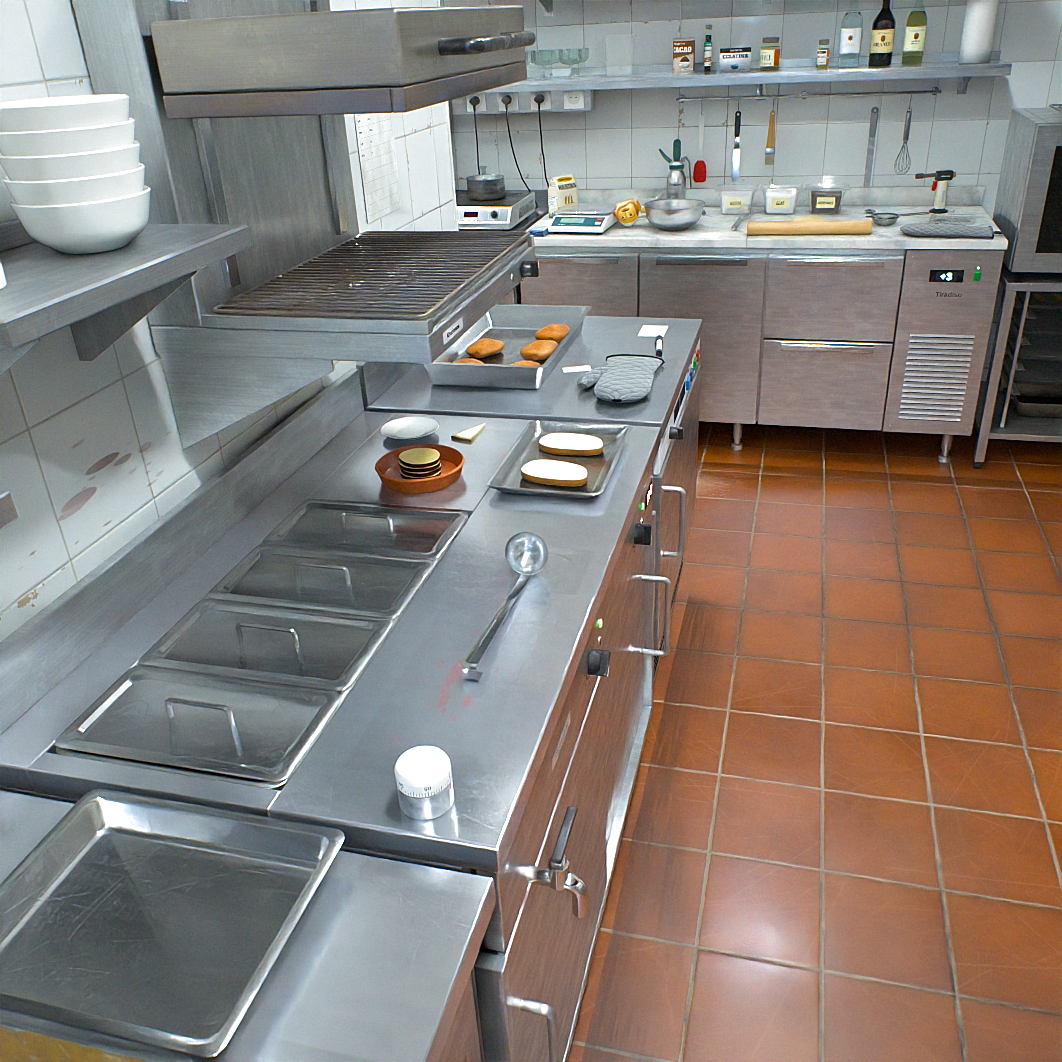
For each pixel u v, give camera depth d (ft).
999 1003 5.964
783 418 12.862
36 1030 2.675
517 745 3.845
